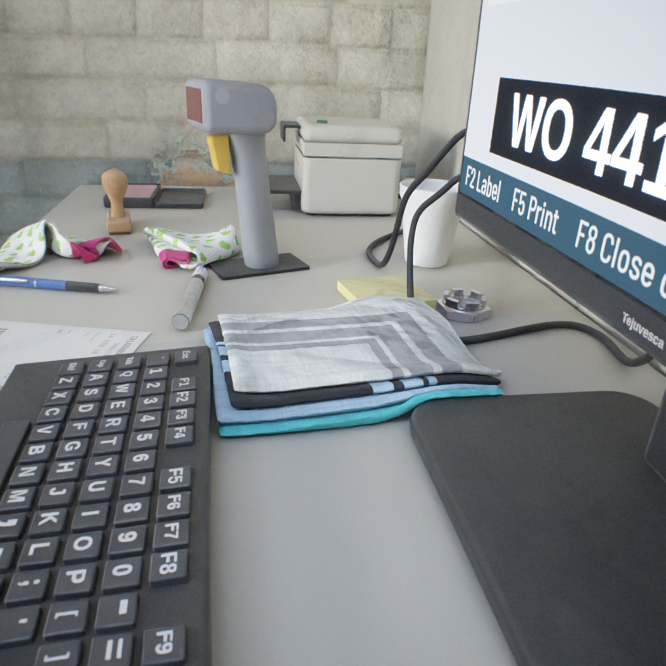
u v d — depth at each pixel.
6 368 0.425
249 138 0.583
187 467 0.300
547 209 0.347
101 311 0.528
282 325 0.479
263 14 0.990
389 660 0.234
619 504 0.307
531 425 0.371
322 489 0.325
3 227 1.059
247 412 0.371
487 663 0.234
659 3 0.246
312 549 0.285
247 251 0.638
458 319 0.549
